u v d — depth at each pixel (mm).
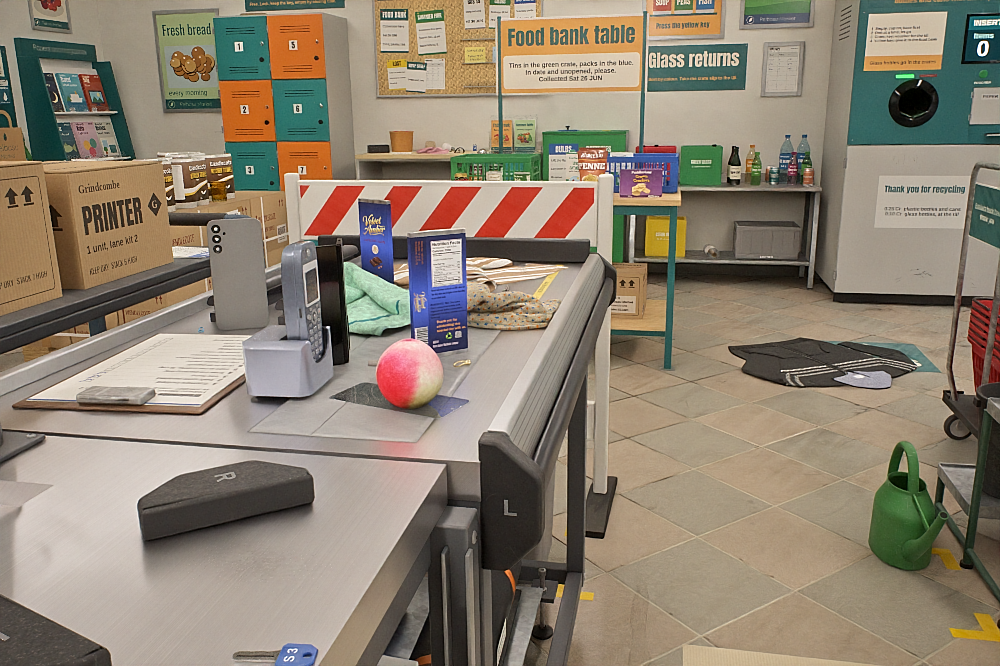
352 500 715
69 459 808
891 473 2289
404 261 1856
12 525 680
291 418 907
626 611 2033
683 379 3749
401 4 5969
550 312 1322
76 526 677
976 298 2927
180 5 6313
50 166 1515
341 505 706
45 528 675
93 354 1151
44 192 1337
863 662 1835
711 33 5626
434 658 792
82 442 850
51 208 1411
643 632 1951
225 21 5790
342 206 2493
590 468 2838
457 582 765
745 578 2167
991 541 2330
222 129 5997
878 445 2992
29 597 579
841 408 3360
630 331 3879
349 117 6203
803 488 2668
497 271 1711
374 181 2452
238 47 5819
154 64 6474
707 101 5743
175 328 1300
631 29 4093
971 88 4646
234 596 576
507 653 1651
